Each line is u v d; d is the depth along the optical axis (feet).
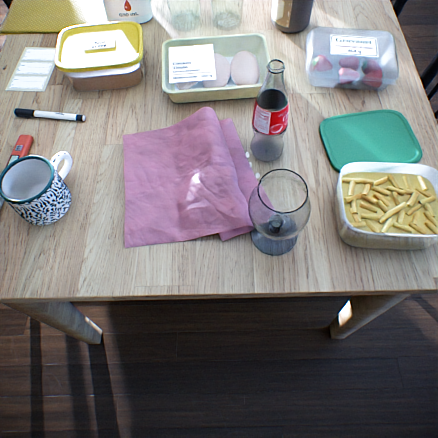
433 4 7.061
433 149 2.449
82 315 3.633
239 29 3.073
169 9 3.216
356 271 2.050
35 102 2.700
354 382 3.926
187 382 3.946
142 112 2.640
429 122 2.562
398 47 2.941
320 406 3.821
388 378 3.940
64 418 3.798
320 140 2.497
